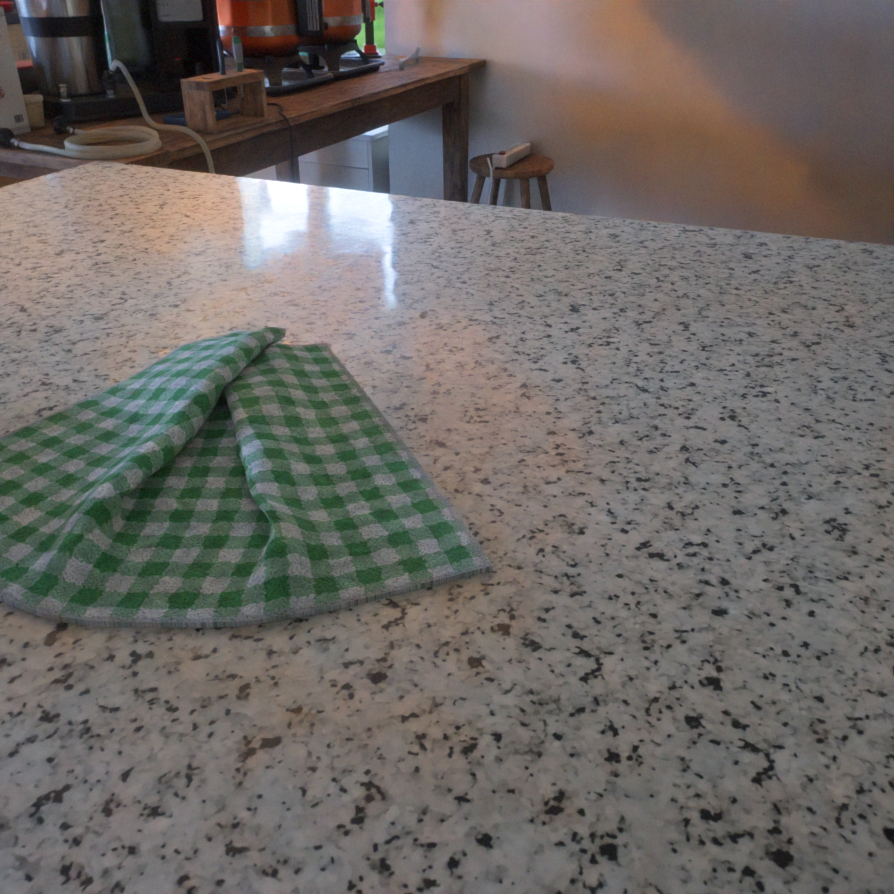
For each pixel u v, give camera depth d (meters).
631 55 3.241
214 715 0.416
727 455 0.624
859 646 0.456
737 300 0.890
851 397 0.702
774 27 3.013
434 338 0.811
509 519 0.555
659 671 0.440
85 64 2.302
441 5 3.454
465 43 3.478
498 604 0.484
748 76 3.110
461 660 0.447
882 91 2.963
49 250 1.041
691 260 1.002
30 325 0.839
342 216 1.171
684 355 0.774
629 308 0.874
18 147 2.010
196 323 0.843
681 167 3.336
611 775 0.386
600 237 1.083
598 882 0.343
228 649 0.455
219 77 2.142
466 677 0.436
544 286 0.932
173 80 2.396
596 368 0.752
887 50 2.908
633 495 0.579
